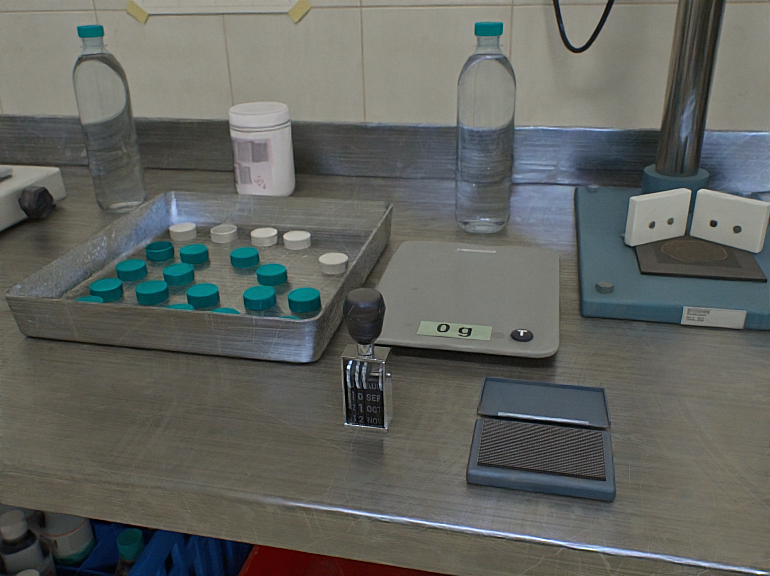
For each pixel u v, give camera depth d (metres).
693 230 0.748
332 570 1.127
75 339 0.625
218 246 0.819
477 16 0.962
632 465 0.462
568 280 0.719
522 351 0.562
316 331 0.569
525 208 0.920
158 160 1.134
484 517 0.423
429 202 0.953
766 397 0.526
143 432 0.508
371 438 0.495
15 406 0.543
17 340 0.637
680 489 0.440
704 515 0.420
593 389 0.536
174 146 1.118
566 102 0.983
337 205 0.835
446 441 0.490
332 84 1.045
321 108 1.064
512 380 0.548
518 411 0.501
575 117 0.988
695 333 0.615
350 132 1.044
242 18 1.034
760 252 0.720
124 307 0.593
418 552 0.431
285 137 0.955
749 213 0.699
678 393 0.534
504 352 0.565
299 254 0.790
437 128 1.013
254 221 0.866
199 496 0.452
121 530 1.062
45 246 0.845
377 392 0.492
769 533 0.406
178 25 1.060
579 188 0.925
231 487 0.453
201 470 0.469
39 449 0.494
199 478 0.462
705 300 0.627
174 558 0.893
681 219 0.743
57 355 0.611
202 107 1.106
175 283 0.724
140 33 1.078
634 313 0.633
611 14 0.925
